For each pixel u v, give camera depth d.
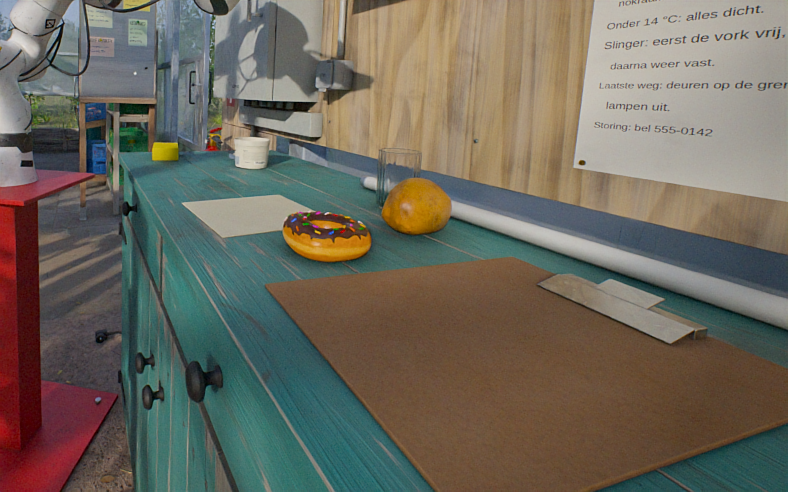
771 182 0.390
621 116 0.497
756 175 0.399
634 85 0.485
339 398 0.251
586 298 0.373
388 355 0.289
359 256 0.457
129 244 1.047
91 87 3.187
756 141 0.398
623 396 0.256
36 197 0.984
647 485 0.200
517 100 0.615
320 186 0.837
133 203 0.979
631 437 0.224
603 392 0.259
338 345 0.299
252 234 0.539
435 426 0.228
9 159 1.077
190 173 0.930
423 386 0.259
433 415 0.236
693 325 0.325
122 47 3.230
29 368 1.184
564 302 0.374
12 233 1.095
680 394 0.259
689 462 0.214
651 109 0.471
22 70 1.088
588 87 0.529
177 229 0.550
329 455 0.211
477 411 0.240
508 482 0.196
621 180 0.498
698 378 0.275
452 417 0.234
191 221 0.586
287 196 0.748
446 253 0.495
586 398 0.253
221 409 0.382
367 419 0.236
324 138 1.097
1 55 1.011
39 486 1.065
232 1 0.787
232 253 0.473
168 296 0.604
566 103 0.554
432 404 0.244
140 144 3.881
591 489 0.195
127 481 1.099
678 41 0.450
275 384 0.262
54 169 5.267
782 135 0.384
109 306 1.985
